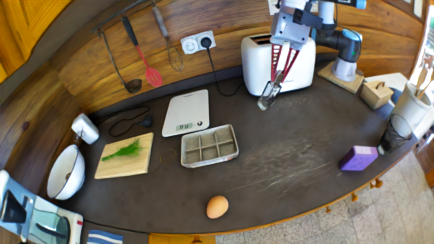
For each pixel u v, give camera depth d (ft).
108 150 1.649
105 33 1.461
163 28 1.415
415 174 1.769
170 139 1.604
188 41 1.645
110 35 1.494
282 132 1.334
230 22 1.635
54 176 1.261
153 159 1.459
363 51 1.843
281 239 2.654
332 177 0.910
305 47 1.260
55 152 1.467
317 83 1.697
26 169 0.833
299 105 1.512
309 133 1.245
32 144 1.036
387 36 1.457
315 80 1.748
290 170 1.067
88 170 1.542
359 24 1.471
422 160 1.781
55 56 1.385
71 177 1.115
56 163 1.364
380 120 1.042
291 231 2.718
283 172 1.073
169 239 1.170
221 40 1.807
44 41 0.633
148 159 1.439
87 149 1.869
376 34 1.509
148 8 1.381
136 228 0.961
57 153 1.511
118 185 1.303
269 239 2.738
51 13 0.414
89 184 1.371
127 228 0.963
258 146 1.298
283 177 1.045
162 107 2.081
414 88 0.603
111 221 1.016
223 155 1.305
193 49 1.756
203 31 1.697
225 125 1.431
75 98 2.067
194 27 1.645
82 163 1.378
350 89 1.428
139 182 1.291
